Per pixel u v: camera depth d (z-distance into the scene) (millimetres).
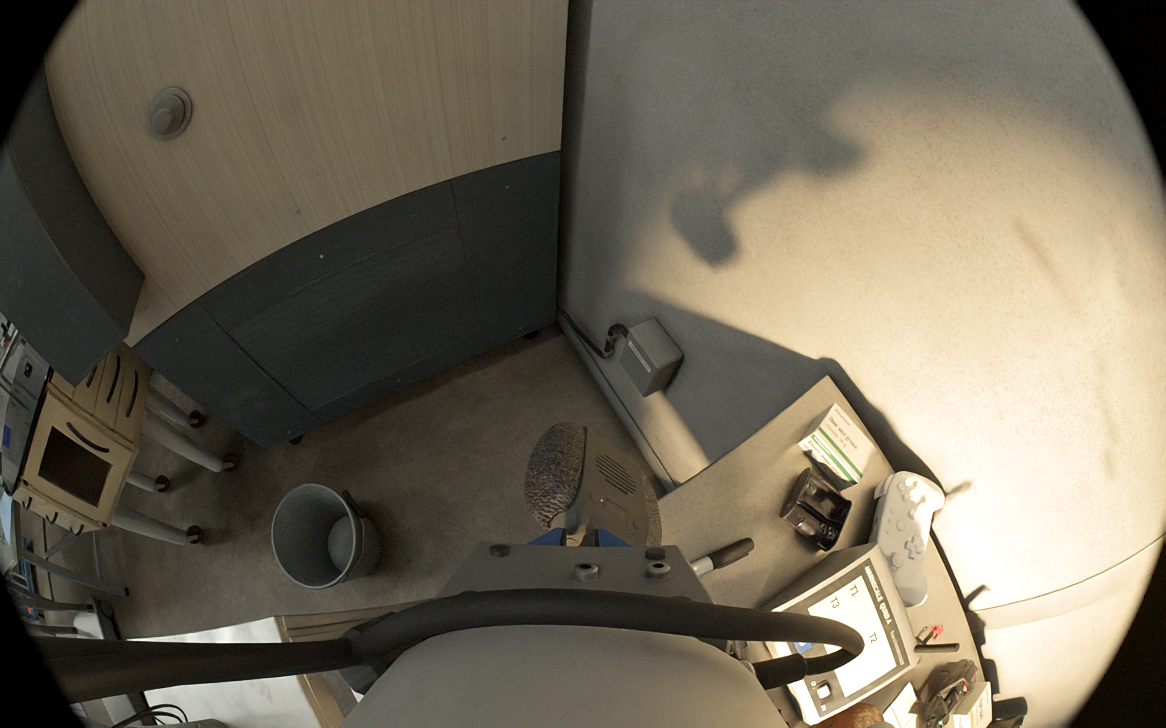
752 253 495
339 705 665
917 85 184
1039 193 118
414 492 1068
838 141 299
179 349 536
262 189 462
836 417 356
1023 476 189
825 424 351
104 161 183
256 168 427
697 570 293
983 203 181
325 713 205
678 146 524
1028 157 114
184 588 711
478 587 76
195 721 106
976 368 240
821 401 405
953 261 235
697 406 797
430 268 843
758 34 301
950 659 210
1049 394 154
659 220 655
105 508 356
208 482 958
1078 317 110
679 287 689
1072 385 125
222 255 489
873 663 195
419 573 942
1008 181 146
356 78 421
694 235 590
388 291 825
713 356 679
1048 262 132
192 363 584
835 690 201
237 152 382
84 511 276
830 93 274
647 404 1024
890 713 191
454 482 1097
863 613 221
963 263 225
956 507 284
